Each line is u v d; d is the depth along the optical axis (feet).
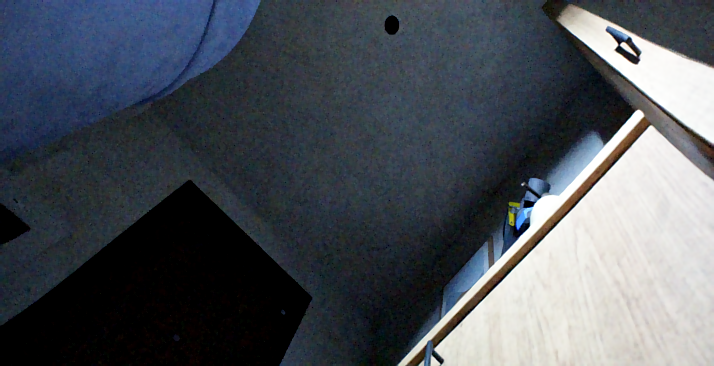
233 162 8.428
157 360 6.002
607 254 1.729
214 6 1.983
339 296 8.772
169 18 1.713
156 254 7.020
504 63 6.576
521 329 1.977
